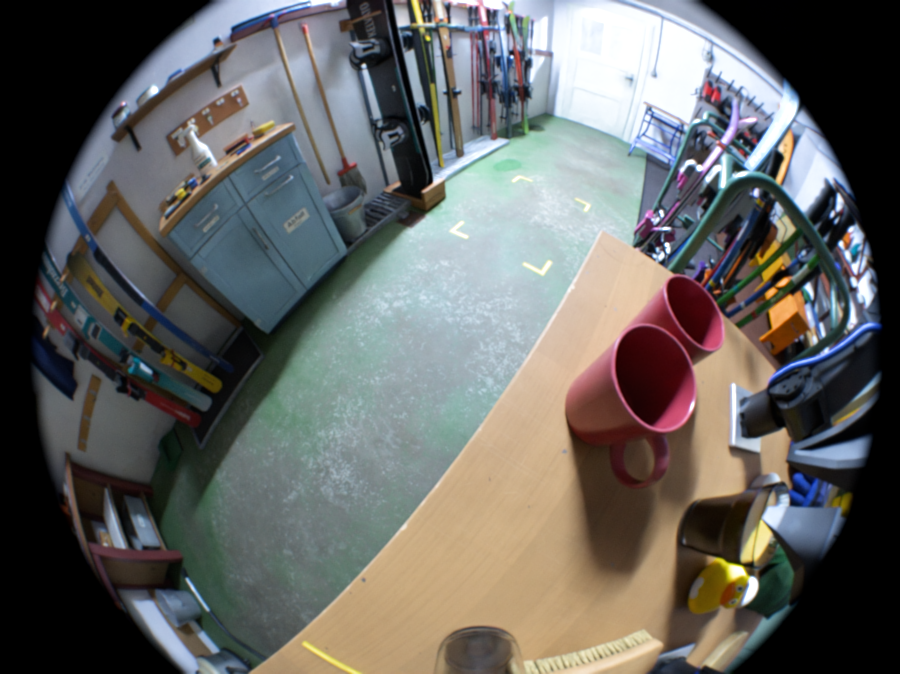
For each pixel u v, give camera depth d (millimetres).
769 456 165
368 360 1105
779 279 215
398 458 926
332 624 143
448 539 191
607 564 164
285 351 1148
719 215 216
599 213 1493
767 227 302
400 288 1261
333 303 1251
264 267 911
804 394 83
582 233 1396
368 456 932
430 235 1419
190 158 497
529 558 178
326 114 930
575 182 1673
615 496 194
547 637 133
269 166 633
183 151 440
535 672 98
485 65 1270
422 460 921
